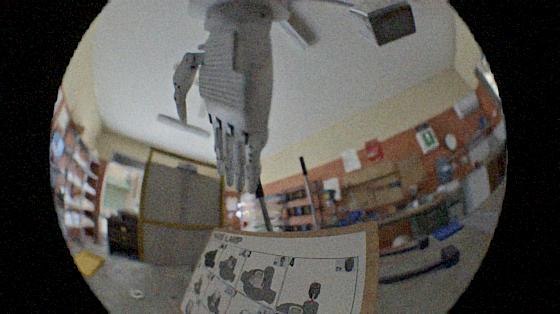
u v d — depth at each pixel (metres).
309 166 3.044
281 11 0.063
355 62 1.505
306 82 1.877
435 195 0.926
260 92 0.085
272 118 2.587
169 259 0.582
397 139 1.866
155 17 0.535
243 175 0.154
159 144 2.779
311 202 0.748
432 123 1.370
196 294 0.185
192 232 0.813
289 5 0.060
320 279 0.118
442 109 1.190
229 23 0.061
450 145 1.044
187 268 0.496
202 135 2.644
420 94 1.559
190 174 0.981
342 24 1.016
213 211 1.020
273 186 3.622
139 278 0.198
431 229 0.782
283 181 3.438
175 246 0.665
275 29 1.126
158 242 0.583
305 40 1.234
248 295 0.144
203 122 2.414
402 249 0.370
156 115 1.930
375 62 1.442
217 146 0.156
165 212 0.717
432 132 1.301
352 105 2.353
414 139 1.626
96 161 1.194
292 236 0.197
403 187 1.567
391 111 2.013
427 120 1.451
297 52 1.422
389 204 1.727
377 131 2.169
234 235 0.291
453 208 0.703
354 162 2.370
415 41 0.852
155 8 0.427
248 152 0.122
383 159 1.994
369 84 1.853
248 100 0.086
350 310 0.066
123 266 0.196
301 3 0.828
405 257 0.308
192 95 1.793
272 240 0.214
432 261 0.162
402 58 1.232
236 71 0.075
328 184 2.623
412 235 1.166
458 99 0.840
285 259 0.170
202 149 3.317
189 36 0.973
